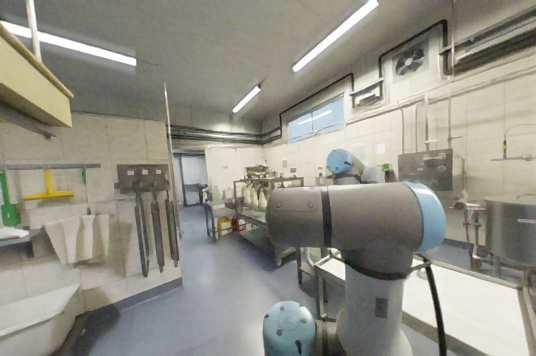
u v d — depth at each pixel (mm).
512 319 447
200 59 2834
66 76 3021
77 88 3405
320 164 4133
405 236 147
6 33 229
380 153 2999
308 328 248
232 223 3766
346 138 3510
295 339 233
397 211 148
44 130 360
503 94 1903
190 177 7759
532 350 374
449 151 2172
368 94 3078
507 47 1855
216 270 2190
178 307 1592
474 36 1967
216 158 5113
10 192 1220
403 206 148
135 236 1652
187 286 1900
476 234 1724
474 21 2023
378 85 2931
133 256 1644
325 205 168
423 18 2346
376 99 2977
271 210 181
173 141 4463
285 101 4707
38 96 292
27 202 1265
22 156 1250
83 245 1303
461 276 628
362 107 3187
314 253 1843
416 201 148
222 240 3238
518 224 1170
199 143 4861
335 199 168
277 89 4013
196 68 3055
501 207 1244
